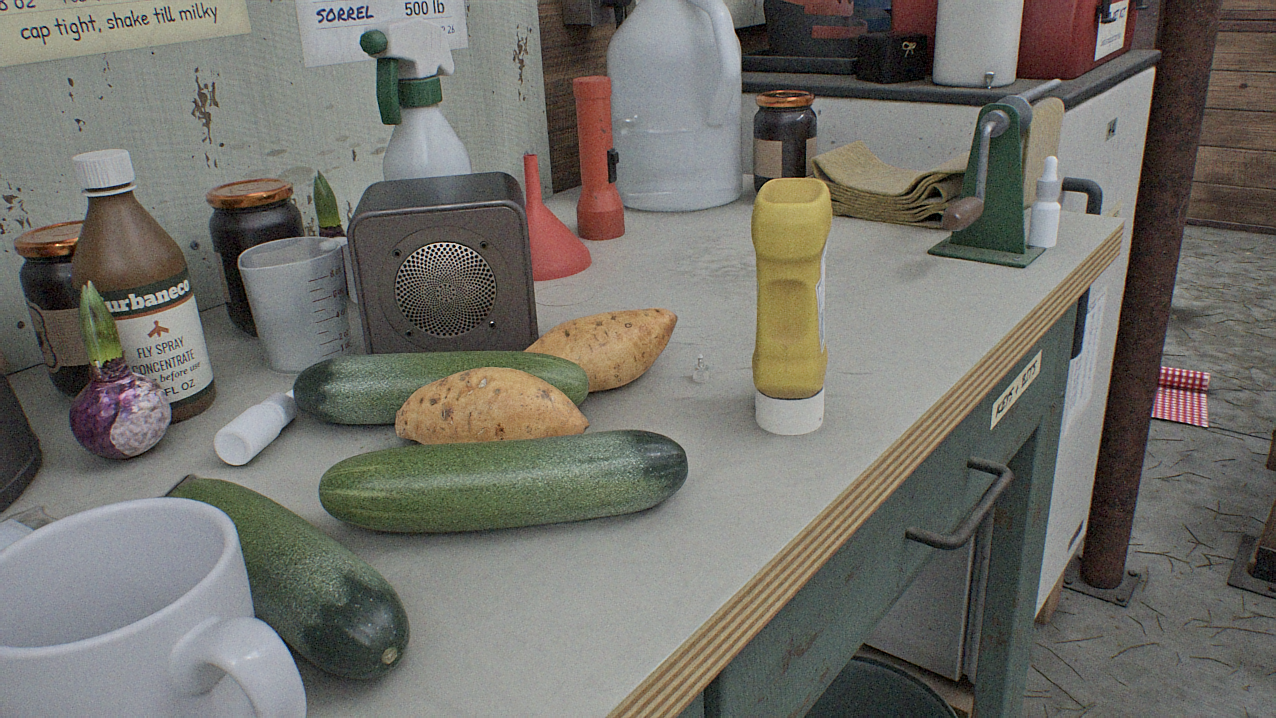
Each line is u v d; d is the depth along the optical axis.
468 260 0.644
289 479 0.556
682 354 0.697
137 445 0.572
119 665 0.275
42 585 0.327
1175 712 1.520
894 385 0.631
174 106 0.781
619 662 0.399
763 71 1.340
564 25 1.146
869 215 0.997
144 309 0.596
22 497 0.551
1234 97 3.719
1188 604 1.761
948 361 0.662
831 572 0.584
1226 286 3.279
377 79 0.718
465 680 0.393
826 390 0.629
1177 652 1.646
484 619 0.429
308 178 0.893
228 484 0.467
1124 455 1.694
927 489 0.699
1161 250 1.547
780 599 0.481
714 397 0.628
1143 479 2.167
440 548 0.483
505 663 0.402
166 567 0.349
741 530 0.484
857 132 1.199
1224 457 2.236
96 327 0.556
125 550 0.344
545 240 0.877
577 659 0.402
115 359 0.567
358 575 0.391
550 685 0.388
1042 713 1.535
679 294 0.817
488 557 0.474
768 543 0.473
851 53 1.304
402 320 0.654
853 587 0.619
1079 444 1.481
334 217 0.831
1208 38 1.421
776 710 0.560
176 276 0.610
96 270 0.583
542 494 0.475
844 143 1.215
